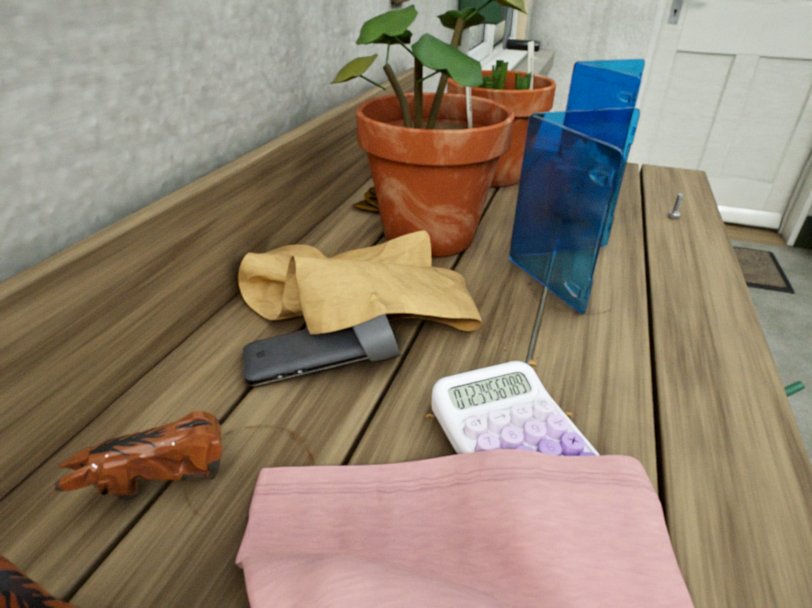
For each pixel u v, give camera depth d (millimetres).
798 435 425
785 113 2497
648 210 795
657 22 2336
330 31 719
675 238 718
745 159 2646
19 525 348
